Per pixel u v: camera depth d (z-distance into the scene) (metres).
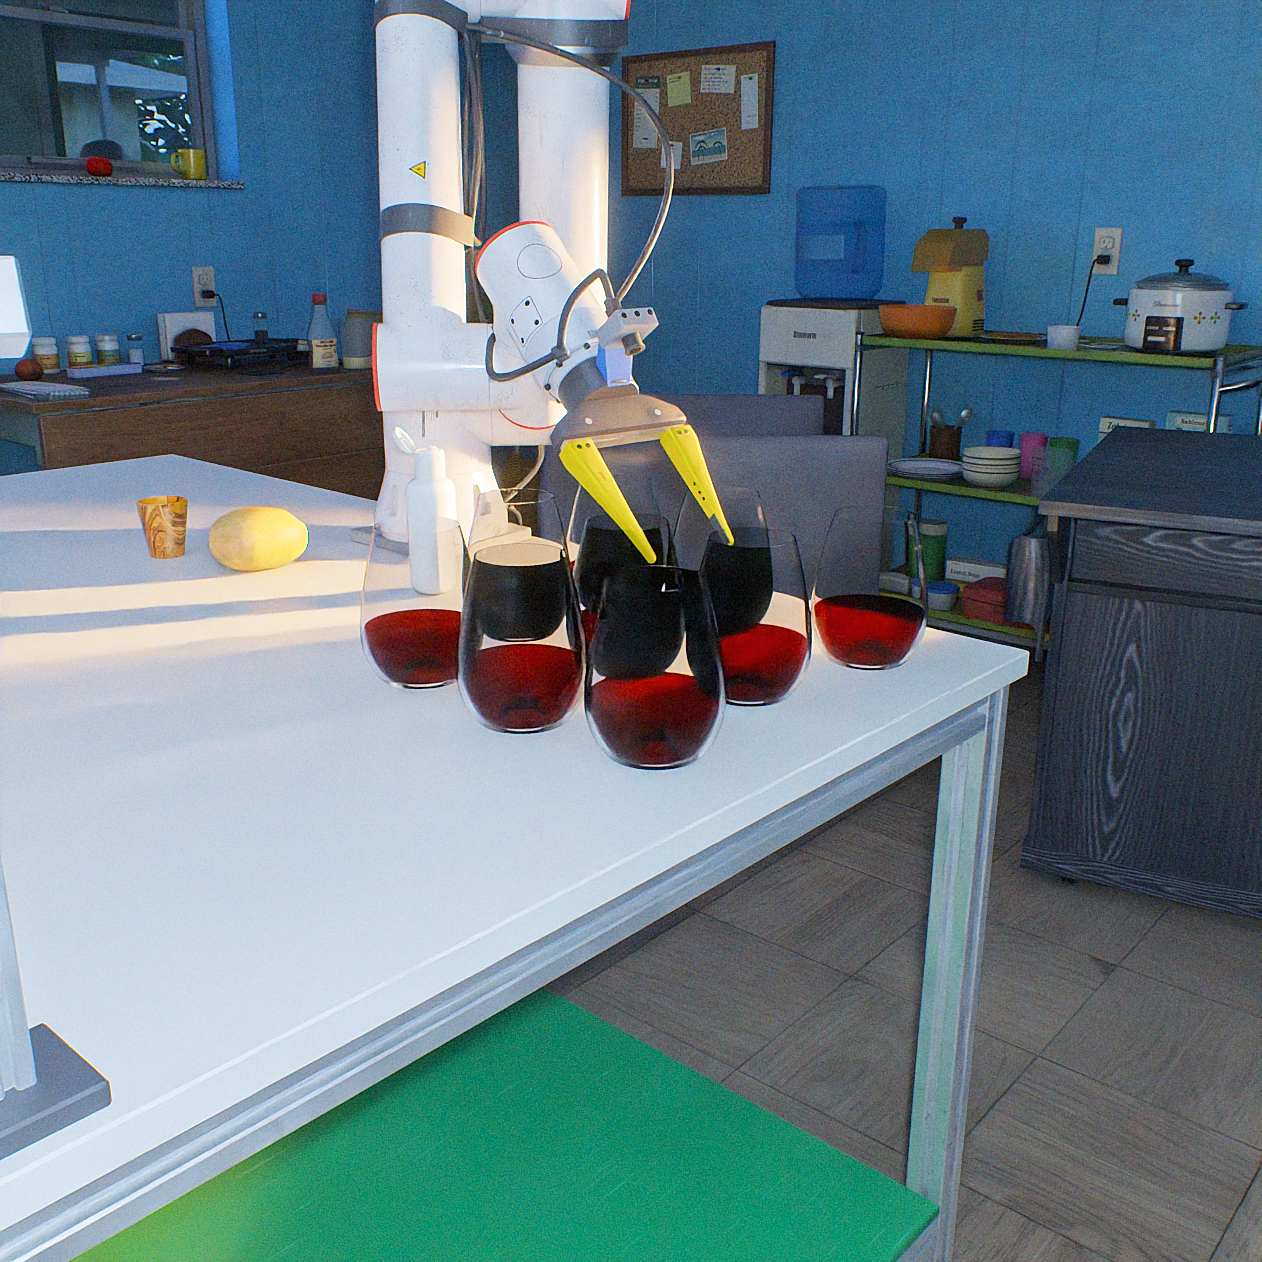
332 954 0.617
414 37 1.152
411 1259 1.138
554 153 1.248
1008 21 3.241
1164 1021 1.880
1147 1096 1.717
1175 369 3.167
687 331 4.118
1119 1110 1.689
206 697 0.953
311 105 3.799
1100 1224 1.494
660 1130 1.304
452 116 1.168
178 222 3.553
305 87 3.771
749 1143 1.286
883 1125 1.657
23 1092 0.499
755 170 3.809
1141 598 2.042
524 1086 1.369
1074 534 2.077
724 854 0.816
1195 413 3.023
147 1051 0.543
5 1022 0.492
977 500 3.591
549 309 1.040
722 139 3.858
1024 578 2.056
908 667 1.029
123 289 3.471
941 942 1.142
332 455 3.310
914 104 3.452
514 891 0.677
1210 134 2.997
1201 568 2.020
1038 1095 1.717
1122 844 2.167
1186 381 3.156
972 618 3.171
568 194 1.266
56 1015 0.568
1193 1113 1.684
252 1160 1.258
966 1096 1.200
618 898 0.731
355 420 3.343
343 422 3.315
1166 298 2.829
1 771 0.821
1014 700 3.166
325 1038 0.573
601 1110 1.333
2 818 0.756
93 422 2.805
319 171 3.864
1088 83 3.149
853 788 0.915
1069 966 2.020
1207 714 2.048
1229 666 2.013
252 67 3.630
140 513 1.334
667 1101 1.347
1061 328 2.886
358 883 0.684
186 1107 0.524
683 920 2.147
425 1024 0.640
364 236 4.035
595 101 1.239
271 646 1.070
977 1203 1.525
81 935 0.632
